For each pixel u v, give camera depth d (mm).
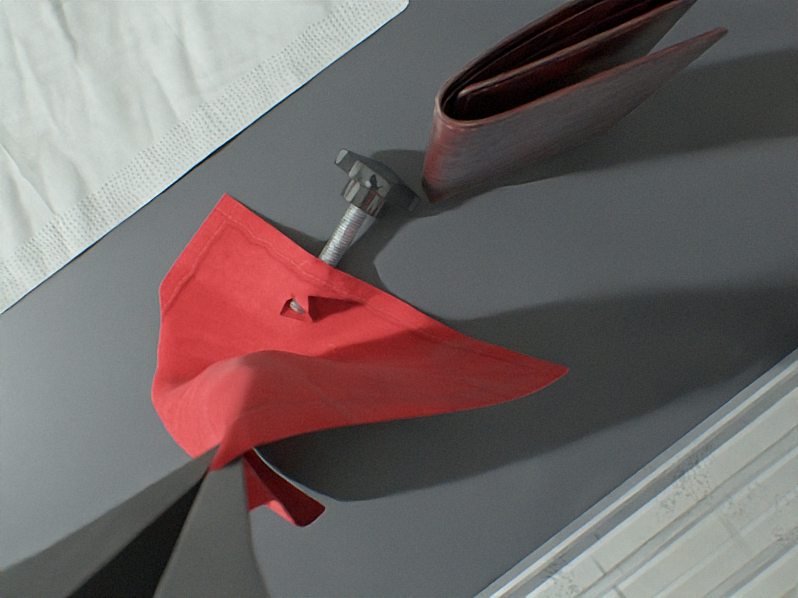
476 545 273
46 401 272
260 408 131
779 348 274
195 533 89
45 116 271
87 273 272
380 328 271
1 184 270
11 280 271
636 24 168
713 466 243
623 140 274
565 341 273
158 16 272
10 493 271
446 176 230
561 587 243
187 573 80
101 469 272
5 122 270
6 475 271
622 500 261
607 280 274
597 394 274
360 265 273
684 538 244
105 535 89
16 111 271
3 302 271
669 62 178
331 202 273
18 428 272
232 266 270
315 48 272
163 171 271
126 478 272
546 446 273
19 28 271
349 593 272
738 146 274
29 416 272
